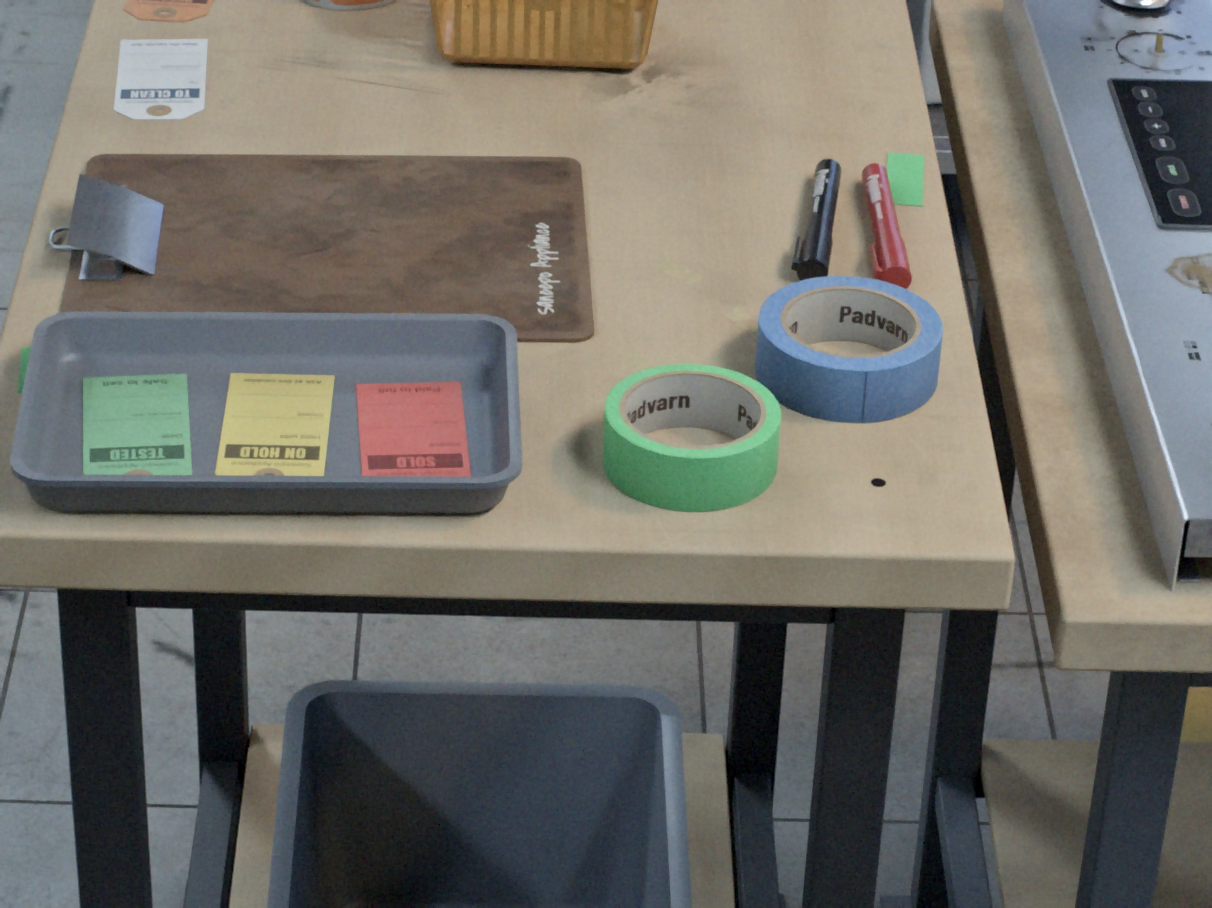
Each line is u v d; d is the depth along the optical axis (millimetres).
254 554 1828
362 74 2293
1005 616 3341
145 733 3132
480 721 2553
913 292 2071
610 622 3309
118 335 1958
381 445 1896
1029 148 2324
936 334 1960
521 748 2565
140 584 1838
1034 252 2201
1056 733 3184
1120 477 1979
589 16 2270
